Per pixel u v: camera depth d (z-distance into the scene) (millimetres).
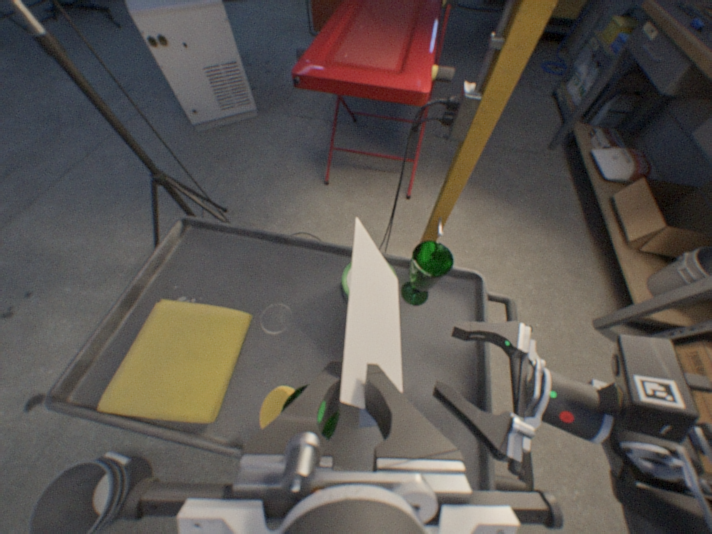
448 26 3506
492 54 539
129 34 3043
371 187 1906
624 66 1857
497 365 1301
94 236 1605
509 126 2363
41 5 3382
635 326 1432
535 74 2893
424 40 1091
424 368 488
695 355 1080
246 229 597
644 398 181
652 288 1274
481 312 522
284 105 2407
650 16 1409
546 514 106
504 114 2461
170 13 1583
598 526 1010
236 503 98
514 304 538
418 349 505
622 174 1621
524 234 1733
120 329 504
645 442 218
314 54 990
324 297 553
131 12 1506
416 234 1701
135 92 2430
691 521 199
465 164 747
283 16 3480
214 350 472
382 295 279
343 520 76
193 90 1928
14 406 1142
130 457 1067
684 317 1228
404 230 1714
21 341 1280
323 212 1768
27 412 1132
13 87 2400
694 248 1291
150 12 1541
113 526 963
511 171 2050
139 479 966
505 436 238
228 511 95
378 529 75
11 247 1545
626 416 195
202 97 1989
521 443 236
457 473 112
